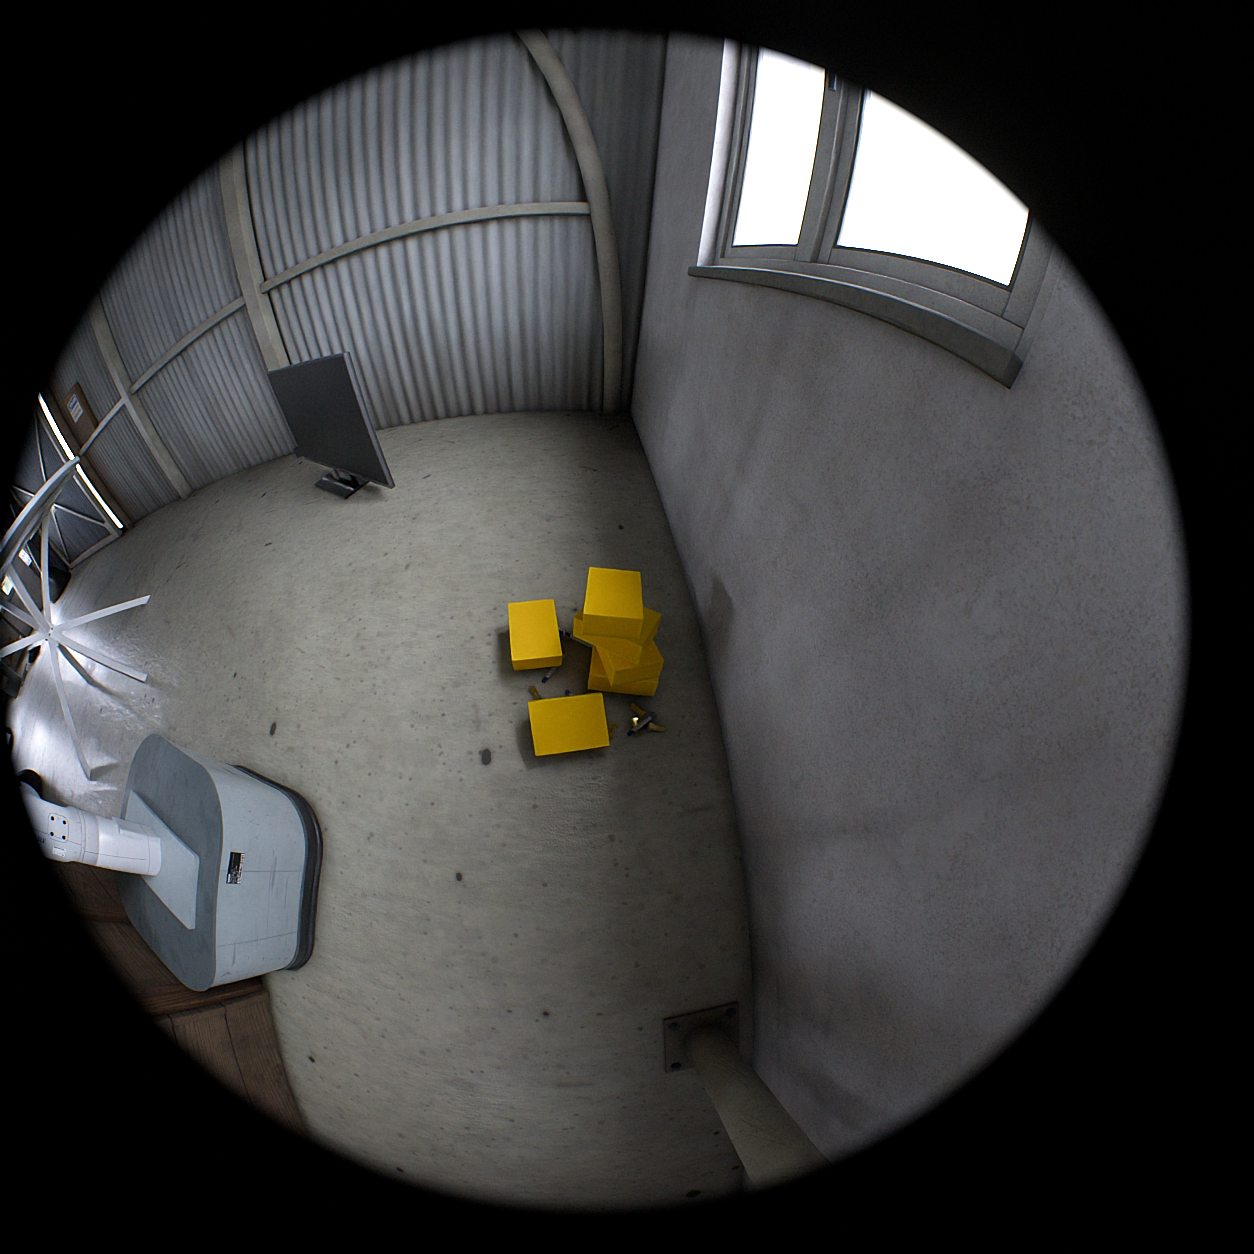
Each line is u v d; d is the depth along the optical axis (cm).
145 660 64.5
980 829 13.0
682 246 60.7
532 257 94.0
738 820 59.9
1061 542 8.3
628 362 142.0
